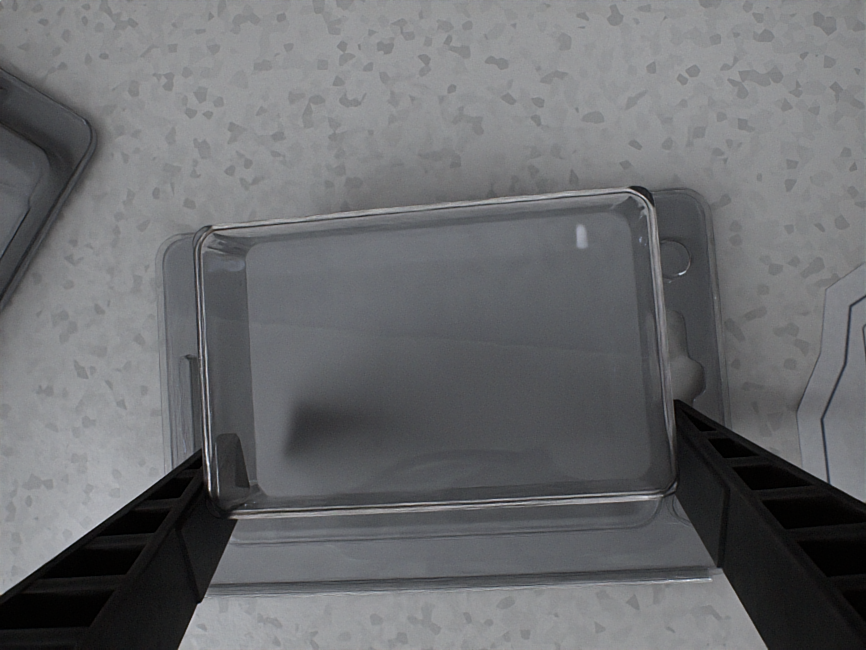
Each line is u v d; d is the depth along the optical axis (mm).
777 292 143
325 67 157
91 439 158
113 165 161
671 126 148
